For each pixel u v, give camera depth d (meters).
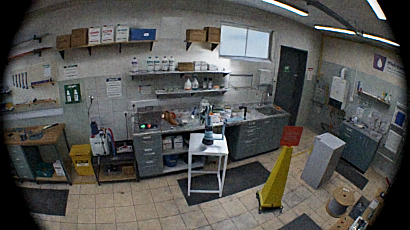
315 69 4.397
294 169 3.211
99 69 2.486
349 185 2.526
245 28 3.313
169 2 2.545
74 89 2.392
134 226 1.897
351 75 3.423
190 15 2.753
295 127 1.970
